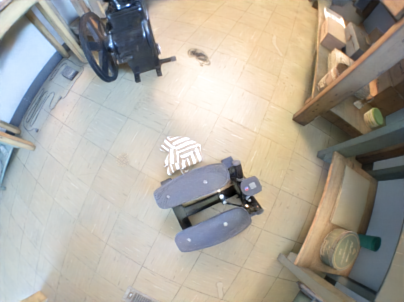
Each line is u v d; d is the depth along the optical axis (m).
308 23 1.092
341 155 0.635
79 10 0.571
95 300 0.592
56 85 0.903
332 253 0.460
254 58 0.938
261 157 0.793
